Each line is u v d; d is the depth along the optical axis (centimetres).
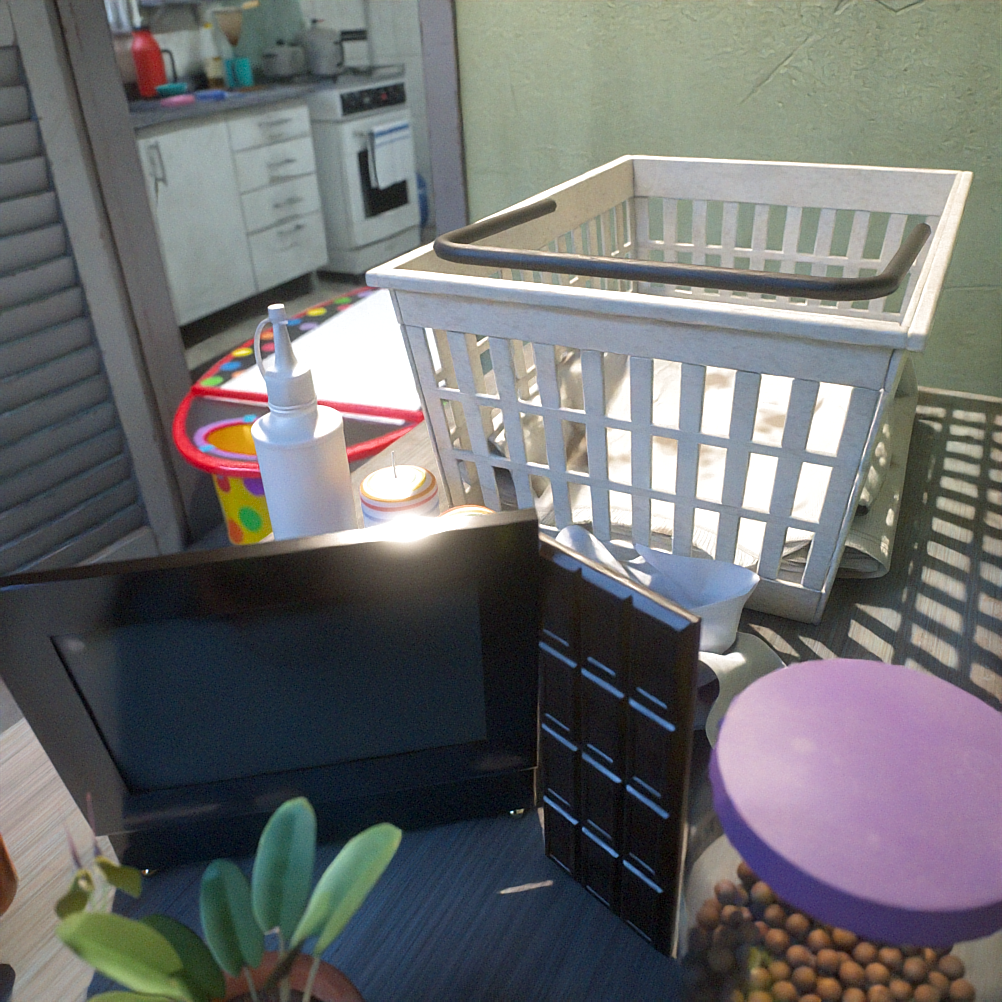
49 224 164.4
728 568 48.6
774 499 49.5
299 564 29.0
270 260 362.3
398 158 395.4
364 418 166.2
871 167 75.6
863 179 75.7
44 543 178.2
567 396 72.4
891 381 42.5
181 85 330.3
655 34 109.1
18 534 173.4
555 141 121.7
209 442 165.1
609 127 117.3
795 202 79.0
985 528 61.6
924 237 54.0
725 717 26.6
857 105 102.4
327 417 55.8
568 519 57.8
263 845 25.6
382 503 54.6
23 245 159.8
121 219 178.3
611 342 48.6
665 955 35.2
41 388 170.2
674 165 82.8
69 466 178.9
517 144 124.5
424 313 53.6
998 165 98.5
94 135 168.9
